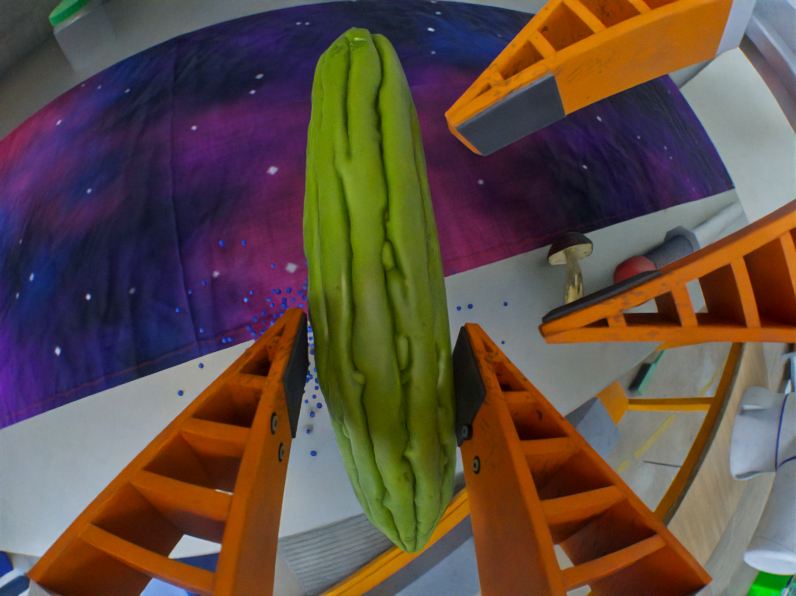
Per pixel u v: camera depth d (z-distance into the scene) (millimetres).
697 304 267
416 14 267
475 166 232
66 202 161
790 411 268
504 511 55
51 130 164
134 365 158
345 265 77
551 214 237
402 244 77
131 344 160
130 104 187
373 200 76
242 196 193
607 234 249
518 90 60
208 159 193
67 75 176
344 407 81
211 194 189
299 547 841
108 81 186
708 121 832
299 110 213
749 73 522
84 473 132
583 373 217
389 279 77
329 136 78
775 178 620
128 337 160
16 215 144
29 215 149
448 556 701
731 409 389
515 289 218
